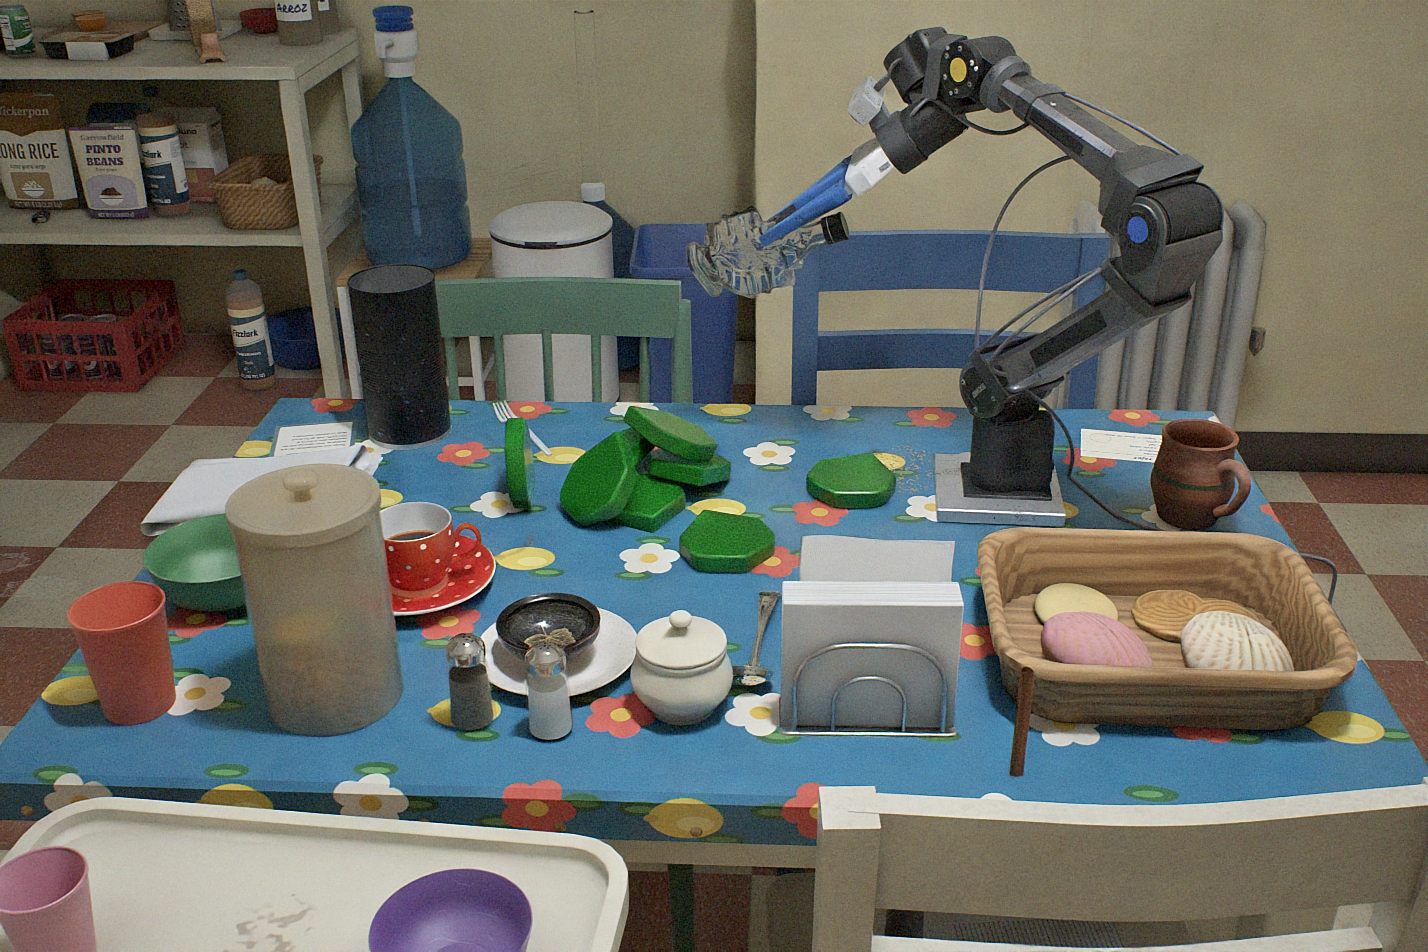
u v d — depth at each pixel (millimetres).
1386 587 2820
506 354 3493
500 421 1757
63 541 3041
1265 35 2833
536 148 3808
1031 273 1836
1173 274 1270
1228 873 847
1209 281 2857
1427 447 3220
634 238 3522
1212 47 2850
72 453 3423
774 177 3025
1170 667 1270
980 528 1508
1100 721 1203
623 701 1242
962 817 835
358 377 3568
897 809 842
